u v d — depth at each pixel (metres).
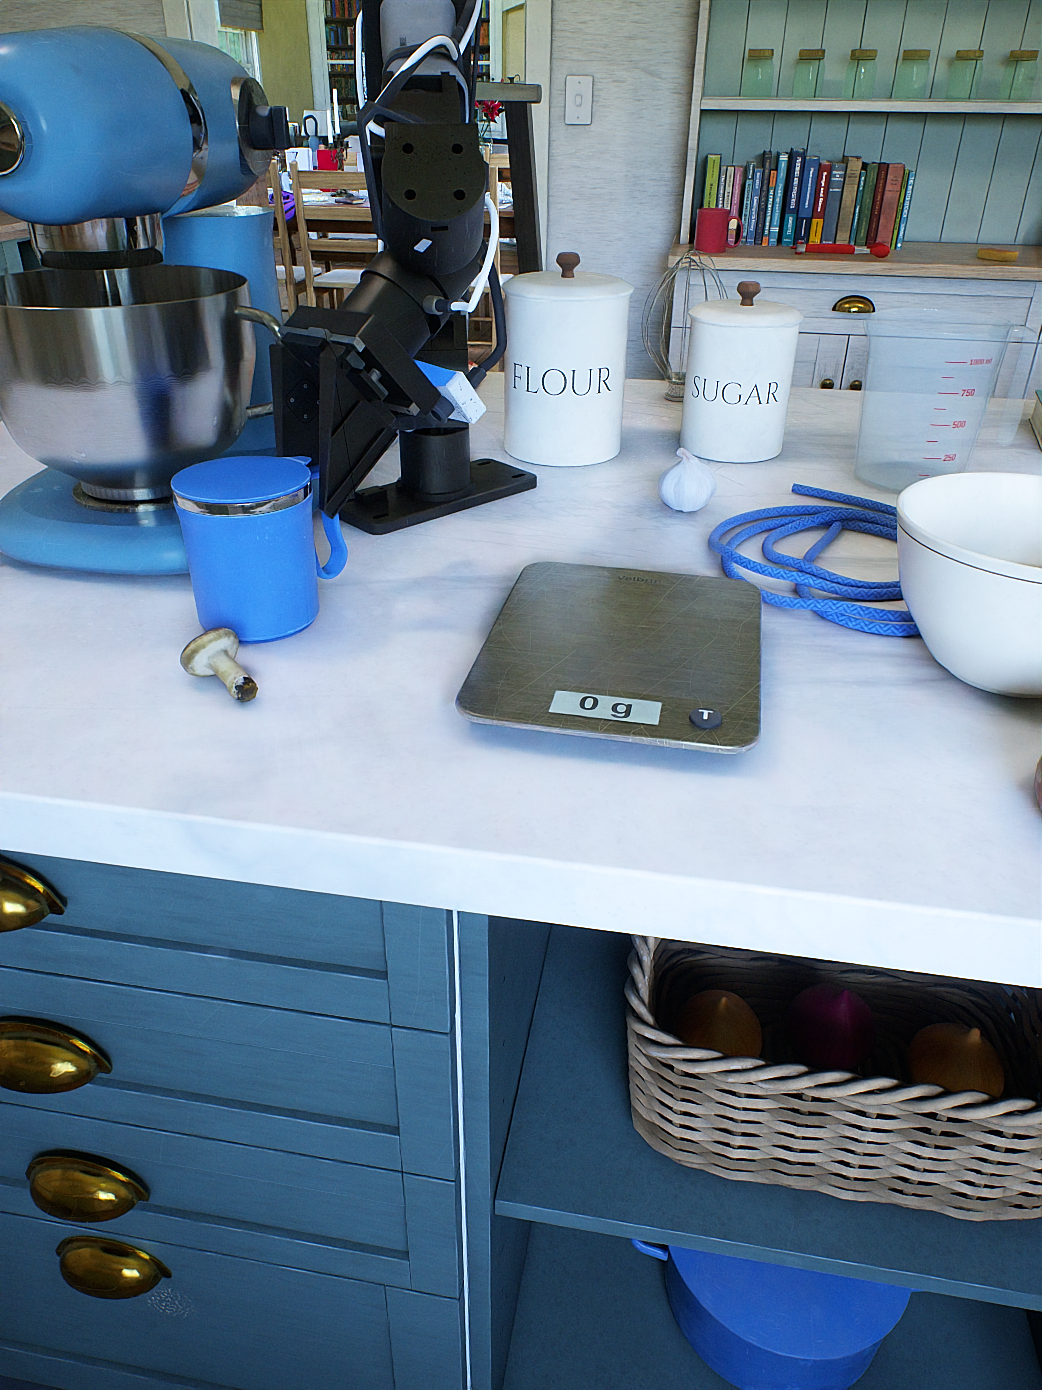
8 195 0.622
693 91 2.503
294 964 0.616
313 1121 0.690
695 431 0.996
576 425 0.954
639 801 0.511
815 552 0.779
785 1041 0.881
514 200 2.281
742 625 0.644
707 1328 0.954
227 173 0.779
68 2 2.861
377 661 0.635
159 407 0.691
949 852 0.478
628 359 3.081
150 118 0.658
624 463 0.987
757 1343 0.905
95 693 0.598
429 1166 0.690
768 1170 0.754
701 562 0.777
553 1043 0.877
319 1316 0.837
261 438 0.897
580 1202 0.750
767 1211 0.746
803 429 1.096
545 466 0.977
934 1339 1.013
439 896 0.493
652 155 2.794
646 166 2.810
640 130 2.769
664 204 2.850
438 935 0.577
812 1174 0.739
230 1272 0.811
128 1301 0.883
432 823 0.494
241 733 0.562
